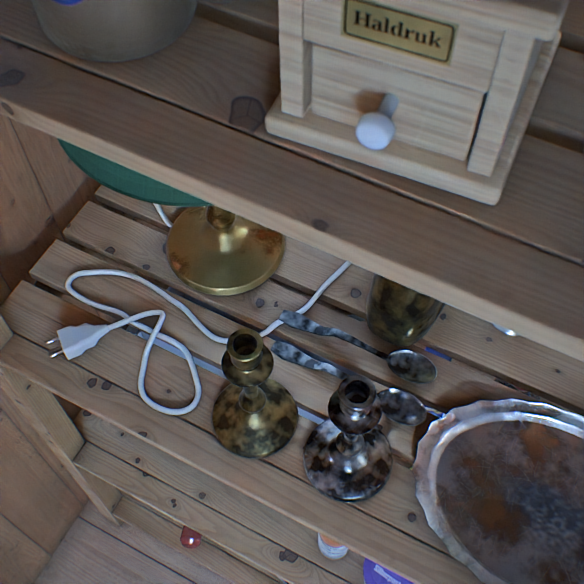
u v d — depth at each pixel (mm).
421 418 878
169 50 438
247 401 830
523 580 791
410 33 323
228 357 769
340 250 376
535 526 819
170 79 426
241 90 421
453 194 383
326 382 910
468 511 828
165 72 429
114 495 1483
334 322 952
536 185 385
